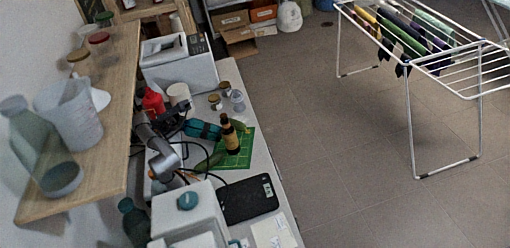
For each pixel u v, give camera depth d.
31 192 0.800
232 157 1.549
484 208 2.083
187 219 0.857
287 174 2.460
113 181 0.799
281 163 2.549
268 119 2.961
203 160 1.502
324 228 2.096
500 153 2.398
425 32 2.336
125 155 0.864
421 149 2.506
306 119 2.906
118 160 0.853
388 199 2.208
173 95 1.748
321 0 4.517
